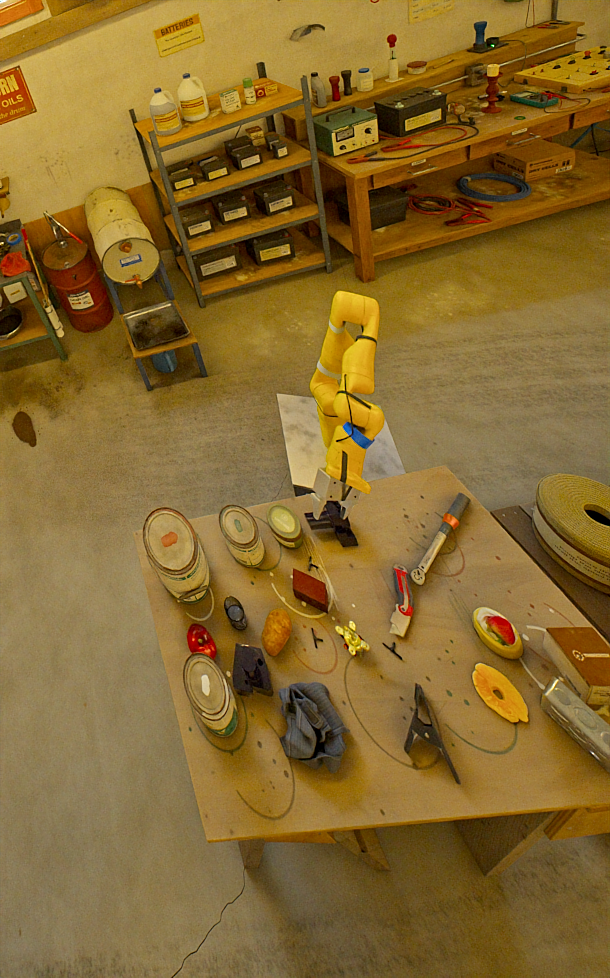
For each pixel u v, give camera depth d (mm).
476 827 1094
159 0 2570
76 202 3157
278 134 2787
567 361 1933
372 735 949
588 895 1036
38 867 1347
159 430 2347
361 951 1076
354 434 1106
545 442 1736
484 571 1085
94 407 2607
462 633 1019
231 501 1958
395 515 1232
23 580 1998
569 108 2117
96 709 1579
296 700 1005
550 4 2535
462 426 1877
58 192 3125
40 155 3006
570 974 977
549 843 1101
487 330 2161
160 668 1606
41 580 1973
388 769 909
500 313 2206
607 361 1880
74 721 1574
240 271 2929
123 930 1212
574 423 1751
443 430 1890
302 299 2703
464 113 2376
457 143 2204
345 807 891
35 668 1732
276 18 2599
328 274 2787
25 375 3011
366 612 1100
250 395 2324
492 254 2488
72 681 1663
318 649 1079
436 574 1110
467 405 1933
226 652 1131
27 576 2006
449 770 883
